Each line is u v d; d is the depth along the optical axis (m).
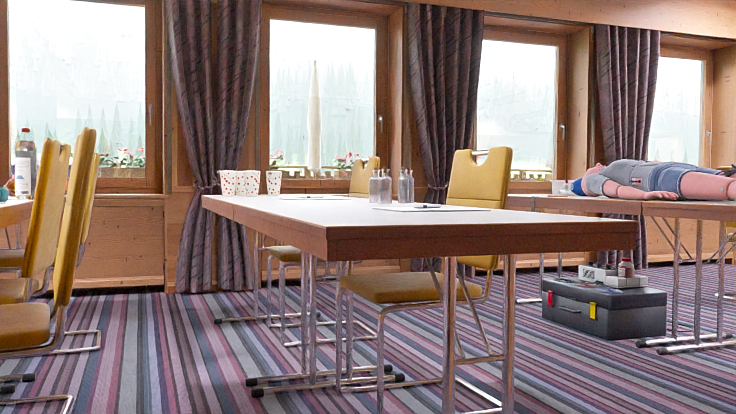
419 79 5.065
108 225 4.472
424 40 5.136
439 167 5.230
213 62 4.676
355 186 3.531
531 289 4.922
